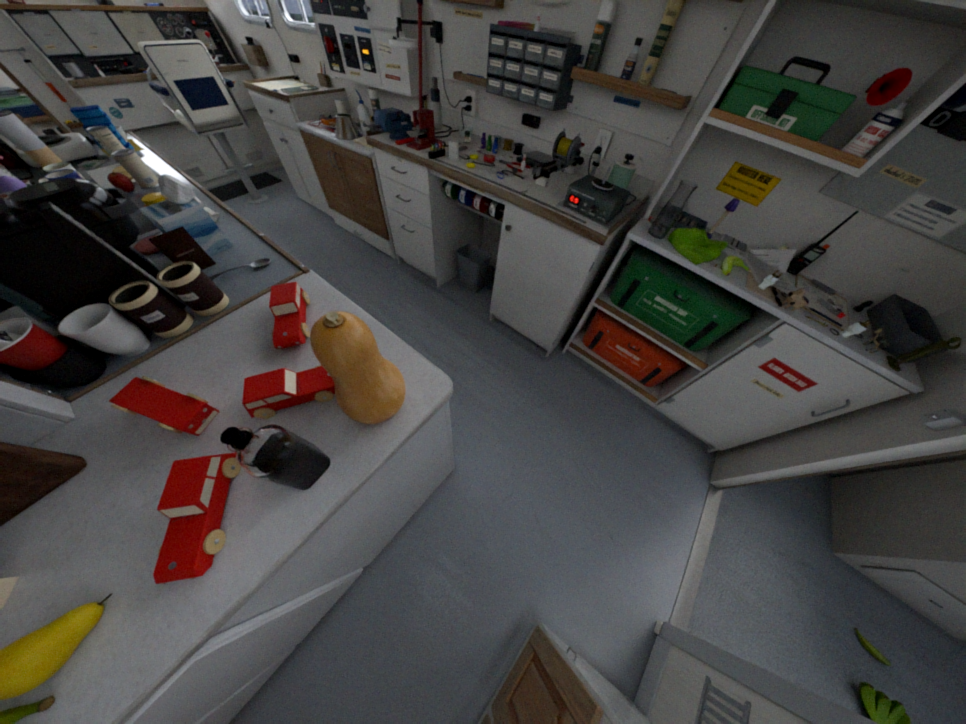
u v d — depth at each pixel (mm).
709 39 768
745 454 1289
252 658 514
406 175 1398
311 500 408
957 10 446
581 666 740
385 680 888
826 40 645
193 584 332
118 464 400
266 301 624
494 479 1326
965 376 667
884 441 763
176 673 307
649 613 1064
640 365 1510
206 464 361
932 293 805
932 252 754
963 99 553
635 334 1443
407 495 861
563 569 1136
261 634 471
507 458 1388
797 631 1053
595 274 1320
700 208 1101
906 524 1059
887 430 772
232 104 1888
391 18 1181
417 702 864
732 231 1080
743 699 648
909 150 665
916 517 1043
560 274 1234
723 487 1356
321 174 1958
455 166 1190
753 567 1185
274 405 454
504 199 1117
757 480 1174
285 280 662
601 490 1337
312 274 689
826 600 1124
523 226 1178
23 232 370
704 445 1524
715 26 743
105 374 482
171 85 1615
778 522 1310
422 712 851
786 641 1031
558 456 1416
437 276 1928
